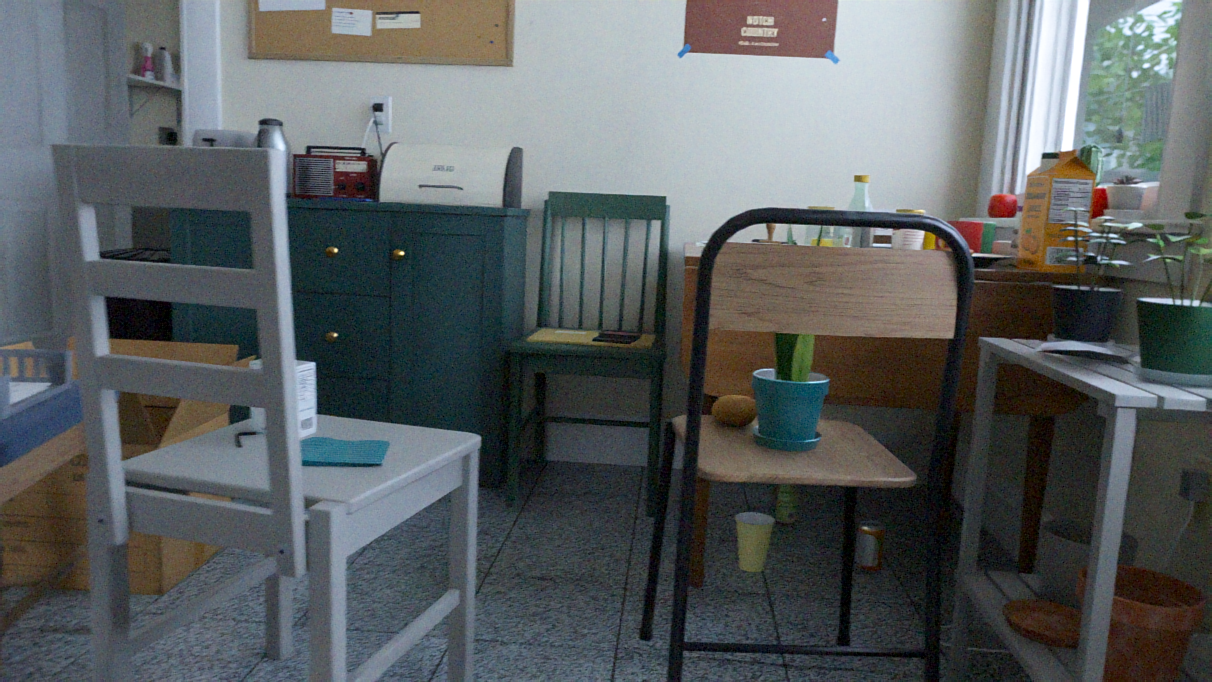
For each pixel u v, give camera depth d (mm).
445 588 1957
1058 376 1230
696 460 1300
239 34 2897
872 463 1398
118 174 1057
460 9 2815
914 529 2463
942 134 2758
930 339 1831
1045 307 1803
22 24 3373
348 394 2628
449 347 2591
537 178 2880
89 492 1206
